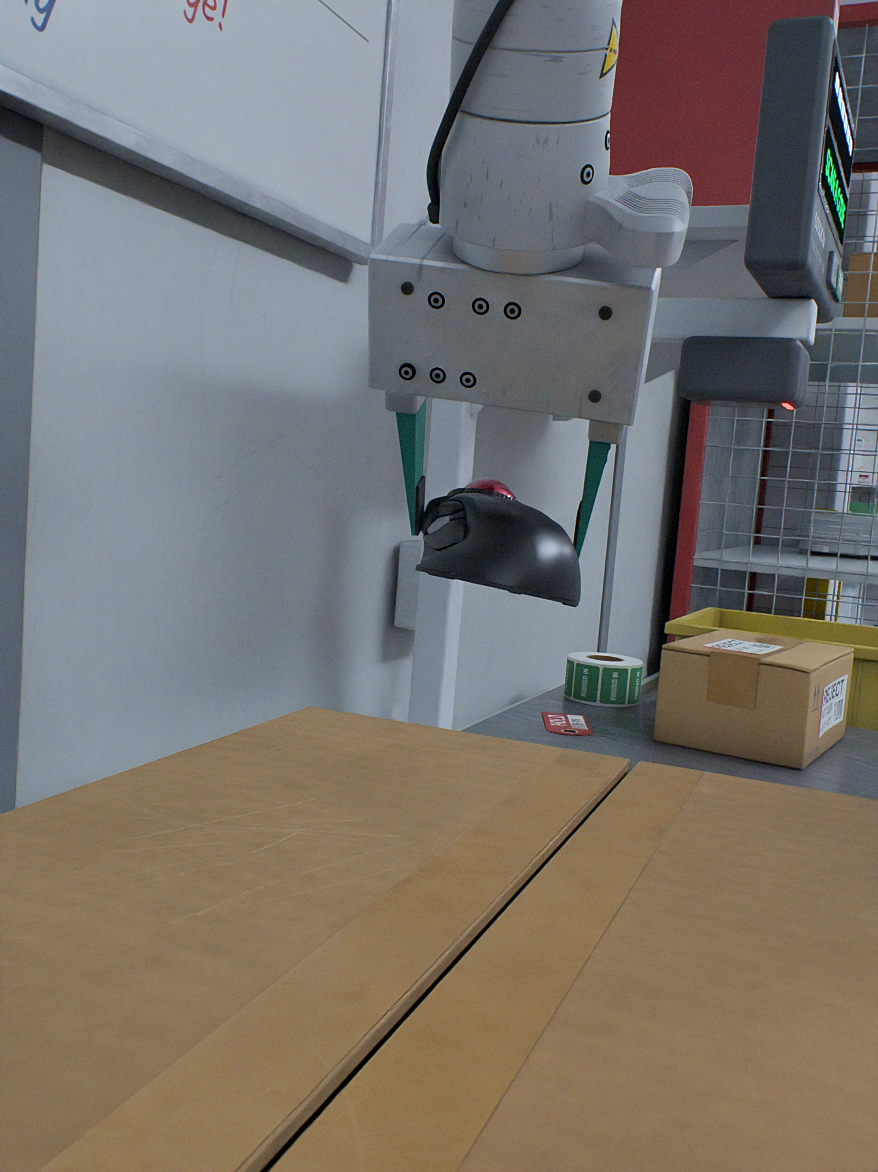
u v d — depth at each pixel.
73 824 0.275
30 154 0.559
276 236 0.773
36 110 0.539
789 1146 0.160
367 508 0.943
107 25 0.575
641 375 0.507
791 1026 0.197
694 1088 0.174
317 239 0.789
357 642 0.954
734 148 1.120
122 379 0.645
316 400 0.847
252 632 0.801
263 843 0.271
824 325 1.849
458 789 0.332
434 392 0.535
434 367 0.527
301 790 0.319
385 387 0.540
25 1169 0.142
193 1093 0.161
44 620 0.609
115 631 0.664
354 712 0.963
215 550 0.749
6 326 0.557
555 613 1.464
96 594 0.646
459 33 0.447
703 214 0.873
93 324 0.619
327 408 0.864
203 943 0.212
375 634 0.984
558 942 0.225
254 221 0.748
